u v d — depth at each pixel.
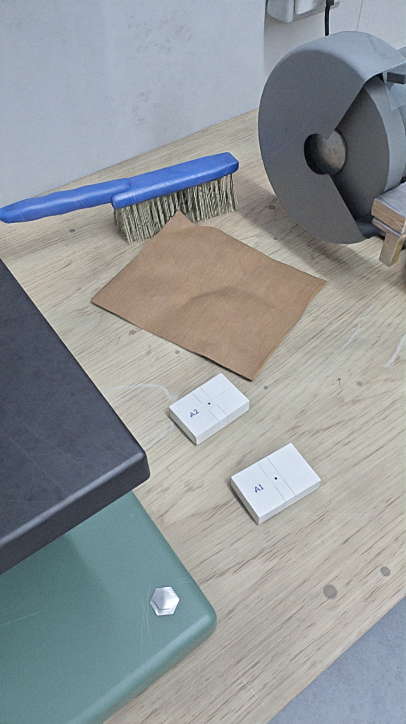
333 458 0.458
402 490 0.439
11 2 0.554
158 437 0.475
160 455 0.464
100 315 0.568
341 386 0.504
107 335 0.551
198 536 0.419
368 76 0.438
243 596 0.391
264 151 0.587
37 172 0.691
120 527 0.389
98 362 0.529
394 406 0.489
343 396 0.497
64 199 0.578
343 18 0.831
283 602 0.388
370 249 0.624
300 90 0.502
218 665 0.364
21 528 0.194
